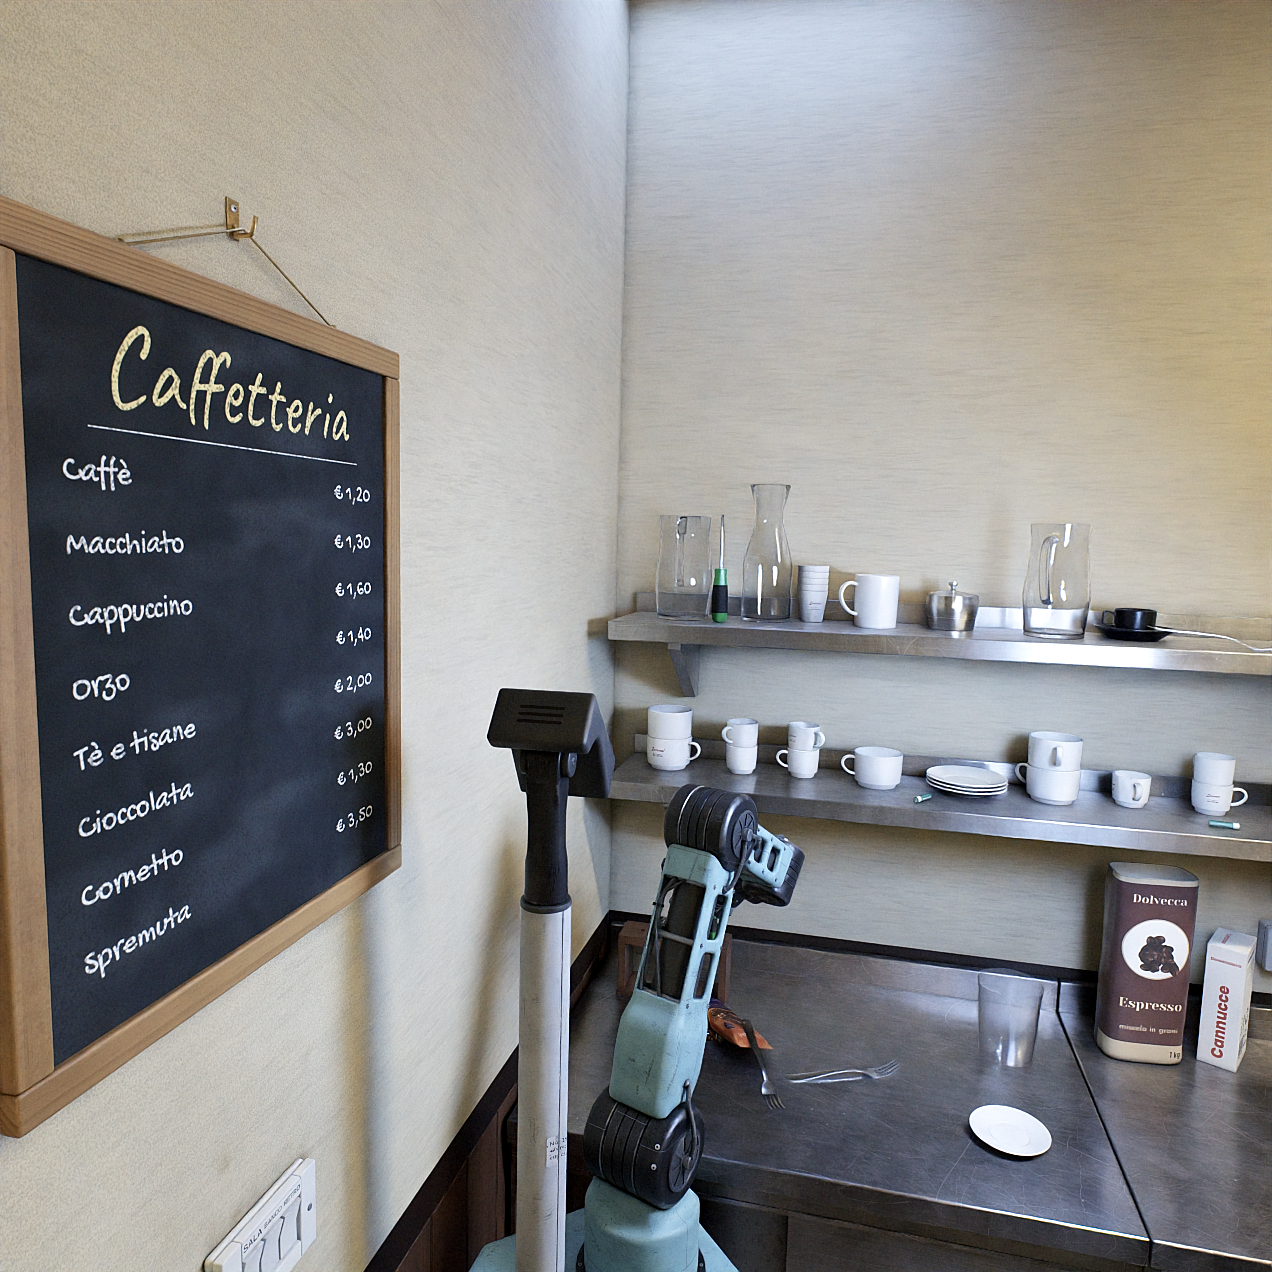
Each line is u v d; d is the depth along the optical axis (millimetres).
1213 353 1615
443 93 1053
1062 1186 1286
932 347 1724
